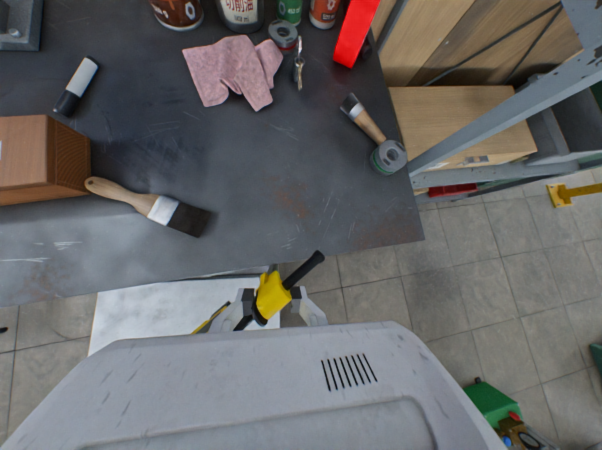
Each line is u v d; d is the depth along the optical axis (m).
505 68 0.697
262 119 0.338
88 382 0.070
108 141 0.293
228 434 0.061
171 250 0.277
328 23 0.386
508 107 0.265
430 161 0.403
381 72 0.399
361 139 0.361
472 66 0.666
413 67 0.635
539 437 0.880
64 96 0.279
